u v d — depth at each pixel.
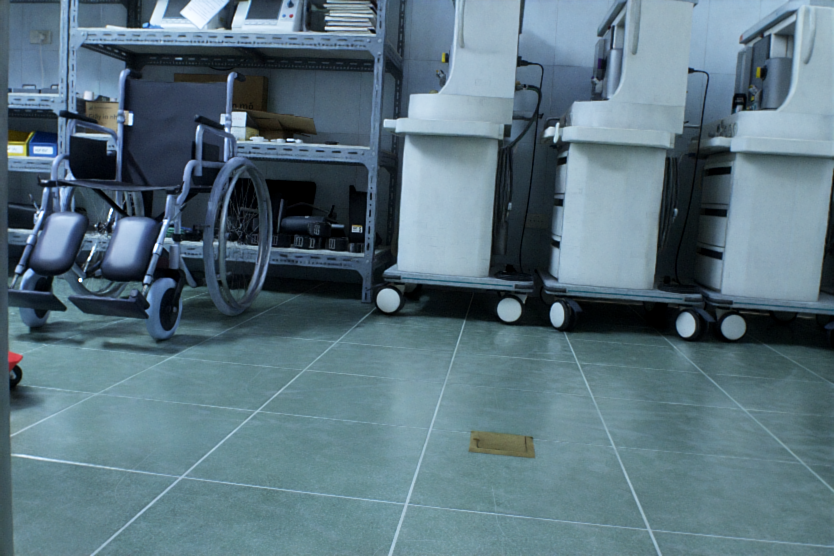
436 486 1.294
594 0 3.635
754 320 3.460
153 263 2.236
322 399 1.781
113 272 2.223
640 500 1.279
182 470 1.293
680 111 2.780
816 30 2.664
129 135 2.829
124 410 1.600
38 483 1.194
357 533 1.099
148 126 2.825
